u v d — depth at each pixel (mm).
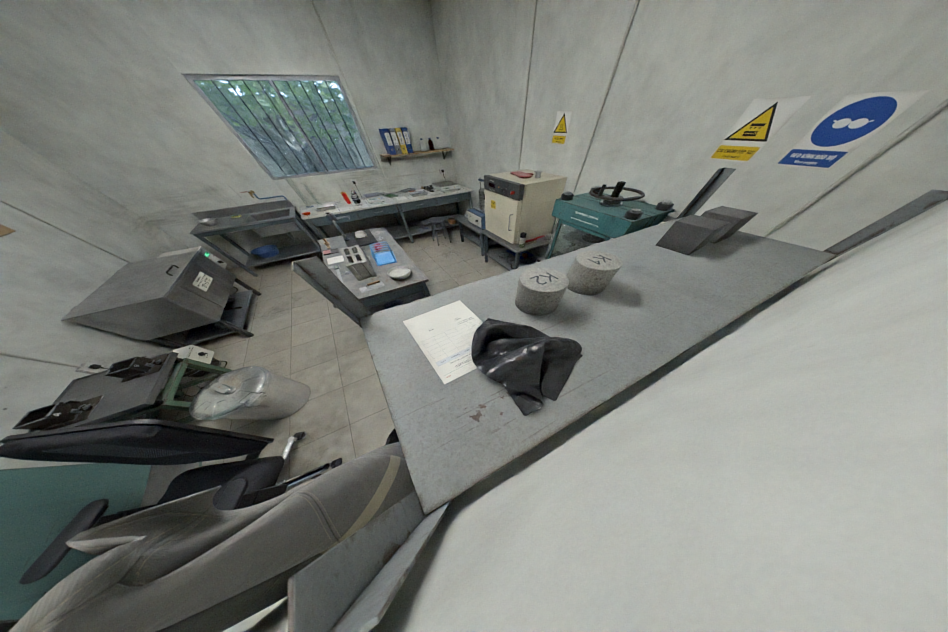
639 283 543
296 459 1408
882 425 69
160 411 1679
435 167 3495
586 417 417
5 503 809
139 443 704
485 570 113
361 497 356
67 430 677
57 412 1125
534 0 1483
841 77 824
